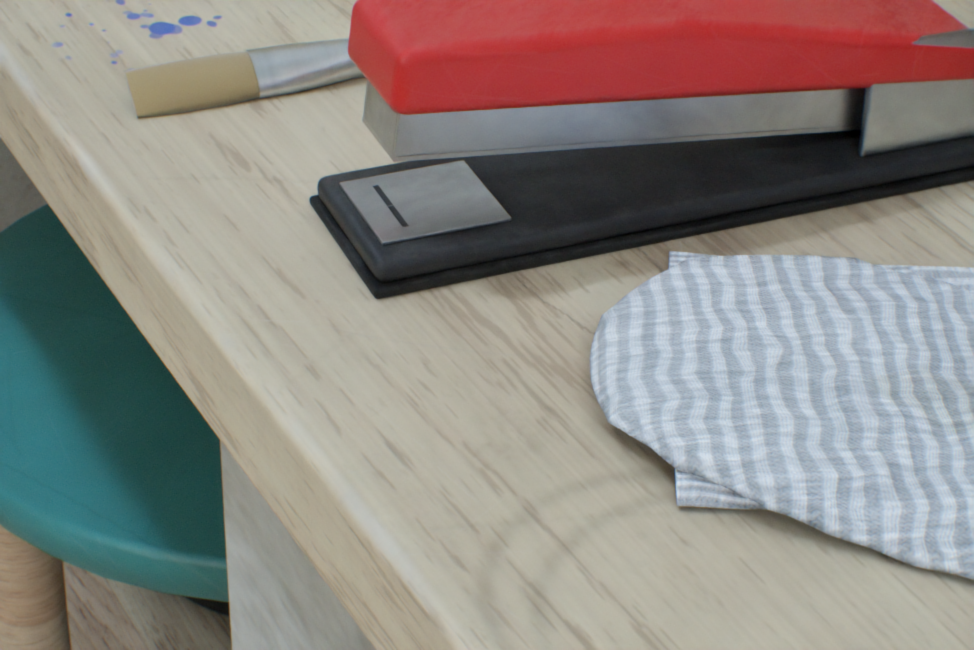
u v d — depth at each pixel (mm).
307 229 426
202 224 427
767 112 431
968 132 448
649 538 348
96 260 455
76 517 813
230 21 504
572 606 334
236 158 449
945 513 346
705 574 341
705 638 328
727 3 421
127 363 899
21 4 511
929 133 444
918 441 359
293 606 462
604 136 419
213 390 404
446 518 351
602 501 356
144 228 426
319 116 465
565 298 407
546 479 361
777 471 352
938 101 441
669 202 424
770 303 392
